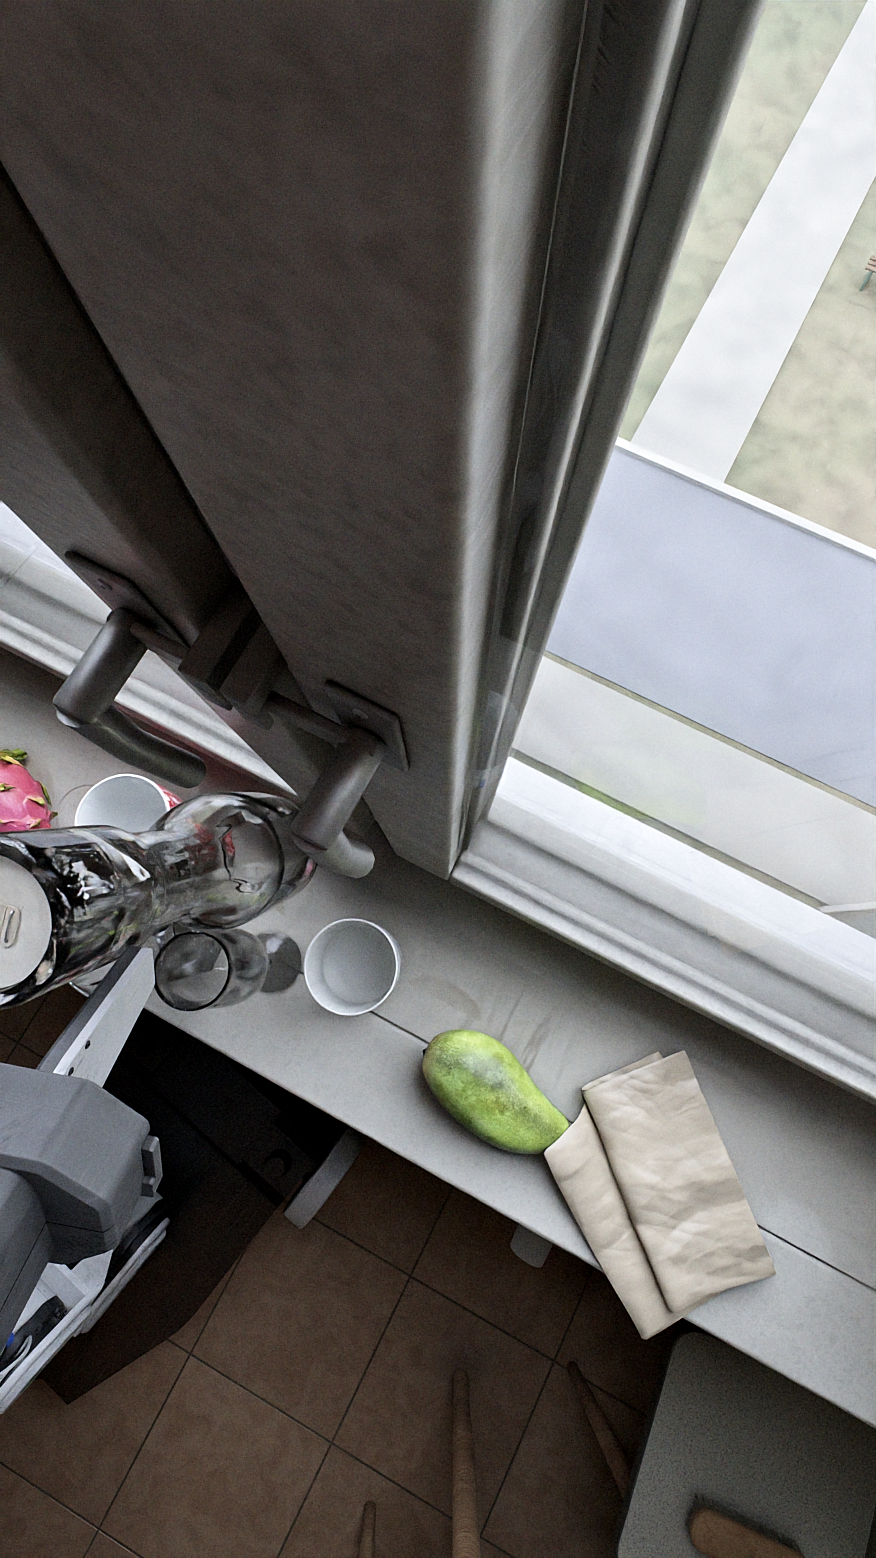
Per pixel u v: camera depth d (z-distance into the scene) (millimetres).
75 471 144
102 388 138
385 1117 635
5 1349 763
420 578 111
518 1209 618
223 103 54
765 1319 600
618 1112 613
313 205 58
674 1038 651
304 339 74
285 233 62
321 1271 1431
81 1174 170
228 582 216
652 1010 657
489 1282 1427
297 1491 1346
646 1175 607
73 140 64
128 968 233
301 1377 1389
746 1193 622
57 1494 1345
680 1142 618
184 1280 1277
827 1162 627
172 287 76
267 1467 1355
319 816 208
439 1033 652
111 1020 221
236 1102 1324
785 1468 979
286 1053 648
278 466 101
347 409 81
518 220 60
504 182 54
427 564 106
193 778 307
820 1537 961
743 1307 602
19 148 69
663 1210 602
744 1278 591
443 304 61
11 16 56
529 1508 1341
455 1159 627
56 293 120
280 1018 654
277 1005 657
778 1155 629
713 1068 645
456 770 235
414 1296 1421
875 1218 617
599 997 659
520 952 668
